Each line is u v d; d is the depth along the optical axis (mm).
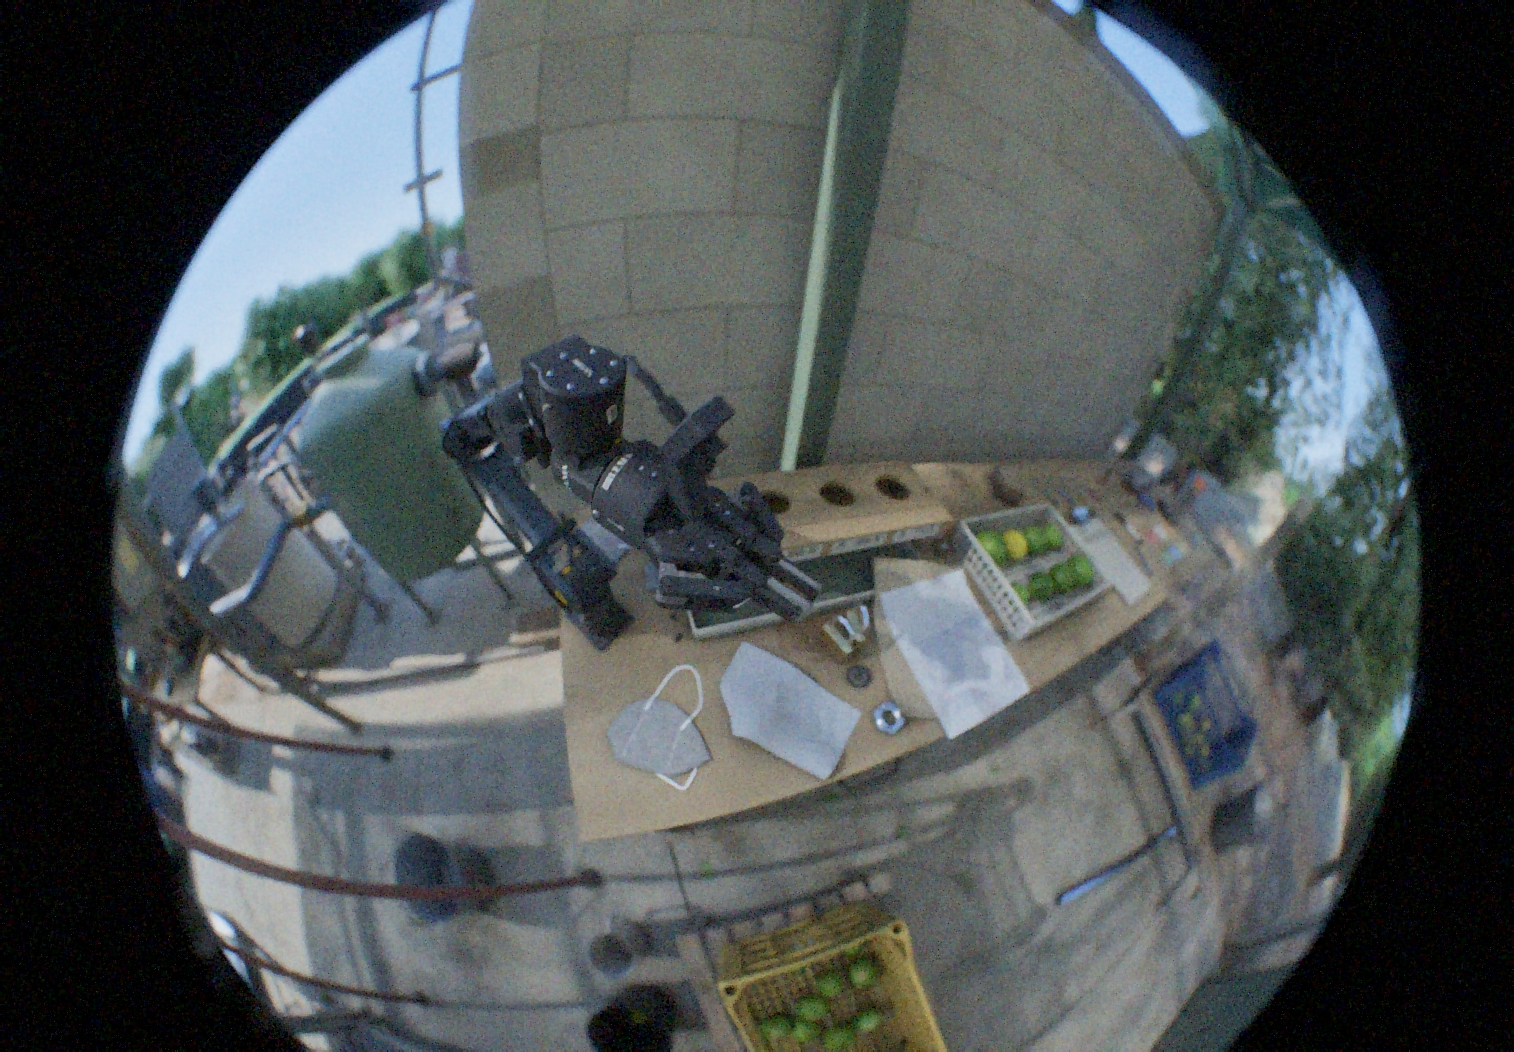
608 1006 583
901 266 680
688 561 264
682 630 630
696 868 1058
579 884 907
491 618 1513
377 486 797
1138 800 1167
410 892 393
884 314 779
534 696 1341
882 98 282
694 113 339
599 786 469
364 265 8733
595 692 551
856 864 1098
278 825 586
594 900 940
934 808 1221
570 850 1030
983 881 1040
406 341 1923
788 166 462
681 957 862
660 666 589
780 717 534
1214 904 637
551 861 992
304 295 3822
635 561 705
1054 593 748
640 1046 564
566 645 591
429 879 777
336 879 251
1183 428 2013
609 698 548
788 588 277
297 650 1044
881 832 1168
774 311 720
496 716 1265
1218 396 1646
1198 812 791
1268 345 901
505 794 1098
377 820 874
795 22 179
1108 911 861
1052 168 432
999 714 1457
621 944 859
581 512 769
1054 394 1120
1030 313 824
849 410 994
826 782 505
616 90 260
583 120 292
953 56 216
